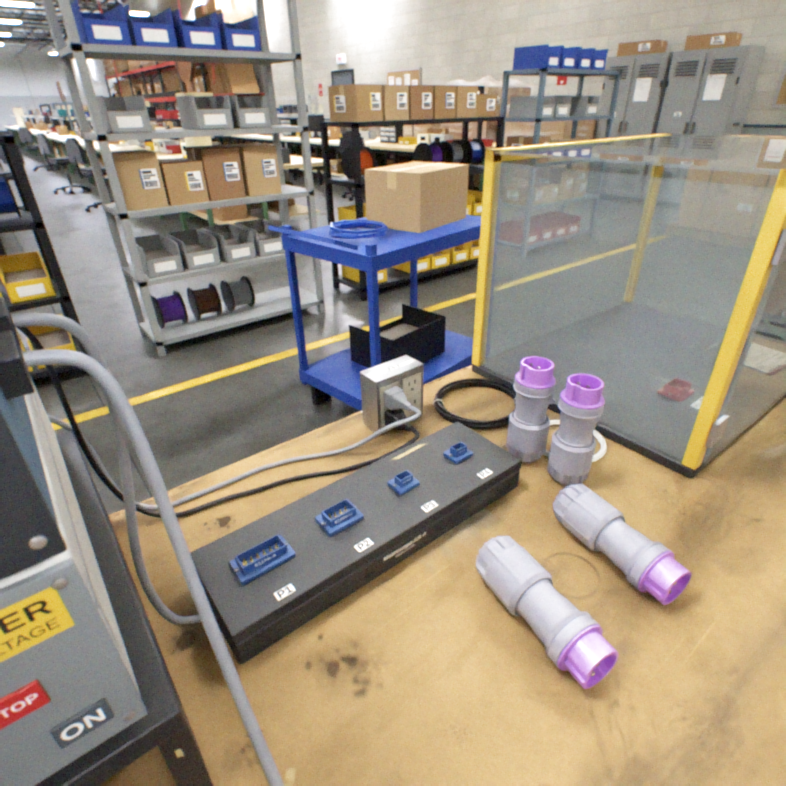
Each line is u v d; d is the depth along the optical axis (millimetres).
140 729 310
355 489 650
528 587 511
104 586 383
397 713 457
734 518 662
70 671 264
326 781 411
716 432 684
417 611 548
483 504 677
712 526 650
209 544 572
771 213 553
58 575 240
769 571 587
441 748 431
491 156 825
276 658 504
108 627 287
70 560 243
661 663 493
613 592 565
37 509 222
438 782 410
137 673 341
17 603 232
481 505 675
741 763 418
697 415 693
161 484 298
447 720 451
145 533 655
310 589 518
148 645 358
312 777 414
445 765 420
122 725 301
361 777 413
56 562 244
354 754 428
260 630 496
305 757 427
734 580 577
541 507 686
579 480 707
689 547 620
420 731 443
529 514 675
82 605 254
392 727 446
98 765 295
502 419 851
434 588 574
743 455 779
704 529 646
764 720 447
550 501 696
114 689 287
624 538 568
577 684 477
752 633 519
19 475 212
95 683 277
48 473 308
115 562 425
